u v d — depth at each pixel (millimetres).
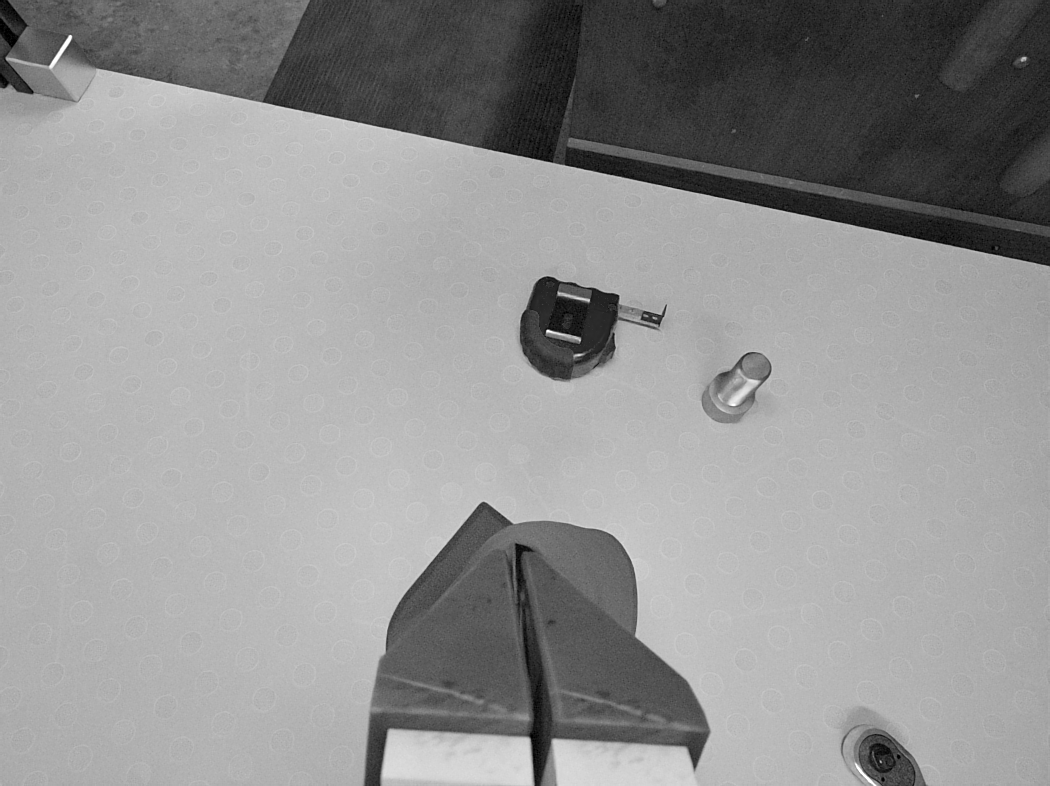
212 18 1702
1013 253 734
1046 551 421
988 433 448
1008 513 429
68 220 506
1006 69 556
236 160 526
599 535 322
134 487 434
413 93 1614
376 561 418
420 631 124
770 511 429
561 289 447
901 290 487
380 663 113
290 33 1685
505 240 501
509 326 475
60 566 416
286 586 412
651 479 437
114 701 389
